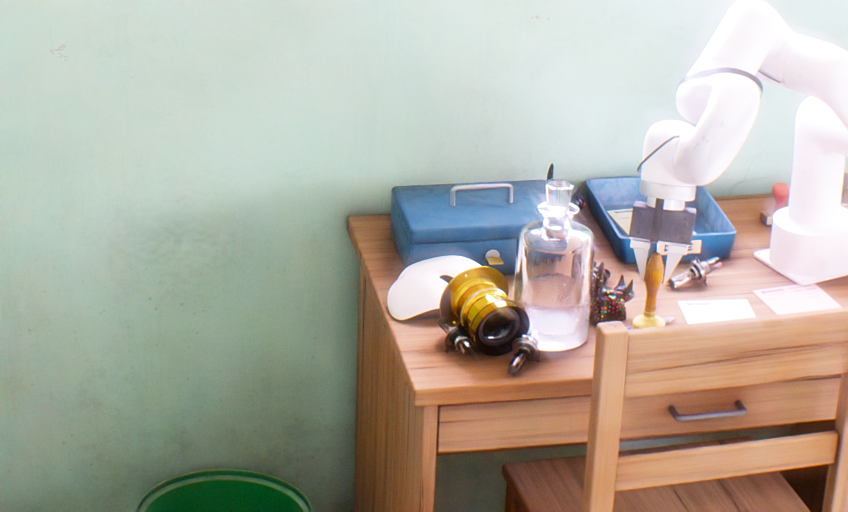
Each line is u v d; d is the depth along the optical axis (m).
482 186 3.072
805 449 2.699
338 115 3.216
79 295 3.255
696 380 2.628
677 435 3.432
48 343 3.274
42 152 3.173
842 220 3.031
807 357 2.651
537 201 3.091
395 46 3.193
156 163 3.202
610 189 3.283
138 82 3.158
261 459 3.389
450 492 3.456
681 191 2.705
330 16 3.164
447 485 3.451
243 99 3.188
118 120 3.173
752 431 3.500
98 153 3.185
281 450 3.388
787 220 3.027
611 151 3.295
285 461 3.396
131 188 3.210
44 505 3.367
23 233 3.211
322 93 3.201
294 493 3.252
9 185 3.183
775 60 2.805
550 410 2.742
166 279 3.265
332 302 3.314
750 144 3.324
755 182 3.347
